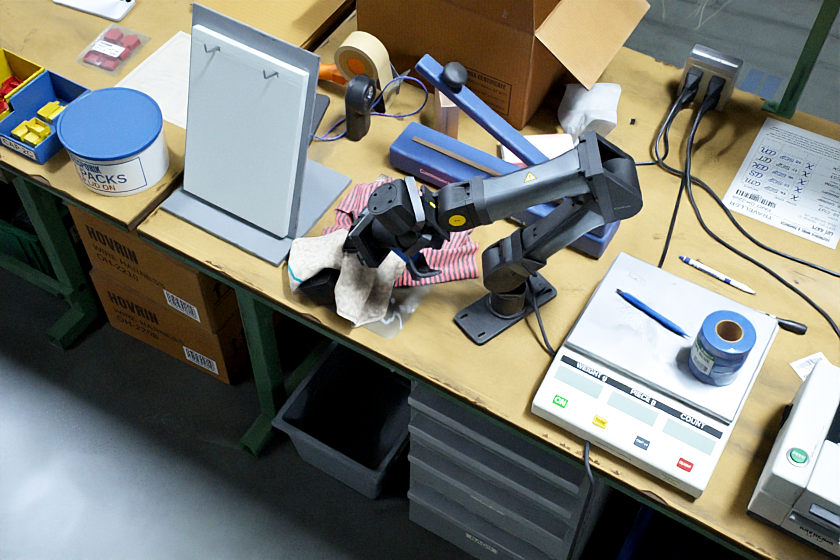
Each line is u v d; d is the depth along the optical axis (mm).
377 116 2087
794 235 1908
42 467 2557
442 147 1952
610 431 1589
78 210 2426
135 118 1908
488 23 1910
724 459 1621
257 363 2394
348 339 1755
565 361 1631
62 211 2781
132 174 1899
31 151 1963
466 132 2063
